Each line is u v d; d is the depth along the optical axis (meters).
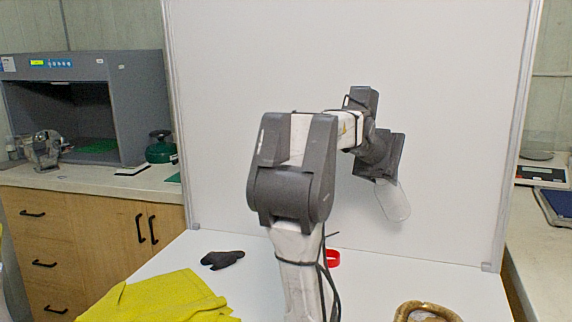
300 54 0.975
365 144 0.670
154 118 1.969
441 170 0.949
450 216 0.976
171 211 1.552
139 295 0.920
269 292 0.919
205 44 1.048
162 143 1.867
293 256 0.492
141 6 2.047
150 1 2.023
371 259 1.039
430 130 0.930
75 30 2.214
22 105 1.960
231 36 1.018
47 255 1.856
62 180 1.658
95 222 1.696
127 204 1.610
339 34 0.931
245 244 1.134
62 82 1.797
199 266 1.033
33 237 1.848
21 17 1.981
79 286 1.854
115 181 1.625
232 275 0.989
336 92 0.974
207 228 1.233
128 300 0.904
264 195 0.455
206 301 0.888
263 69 1.017
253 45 1.007
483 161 0.913
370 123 0.660
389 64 0.915
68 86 2.212
